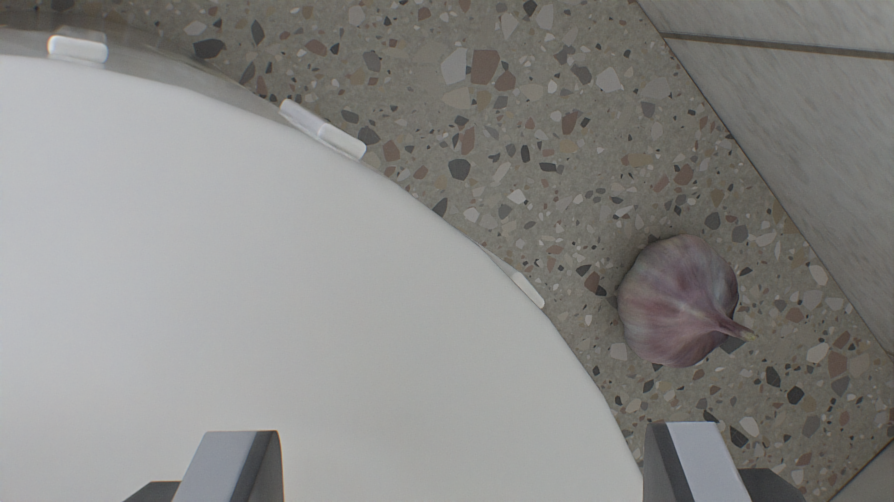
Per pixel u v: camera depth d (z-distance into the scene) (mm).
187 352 147
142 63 204
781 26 437
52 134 156
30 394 138
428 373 168
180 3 478
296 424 151
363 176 178
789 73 461
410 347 168
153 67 201
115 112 162
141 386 143
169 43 435
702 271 535
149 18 476
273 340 154
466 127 526
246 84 492
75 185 153
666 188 562
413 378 166
